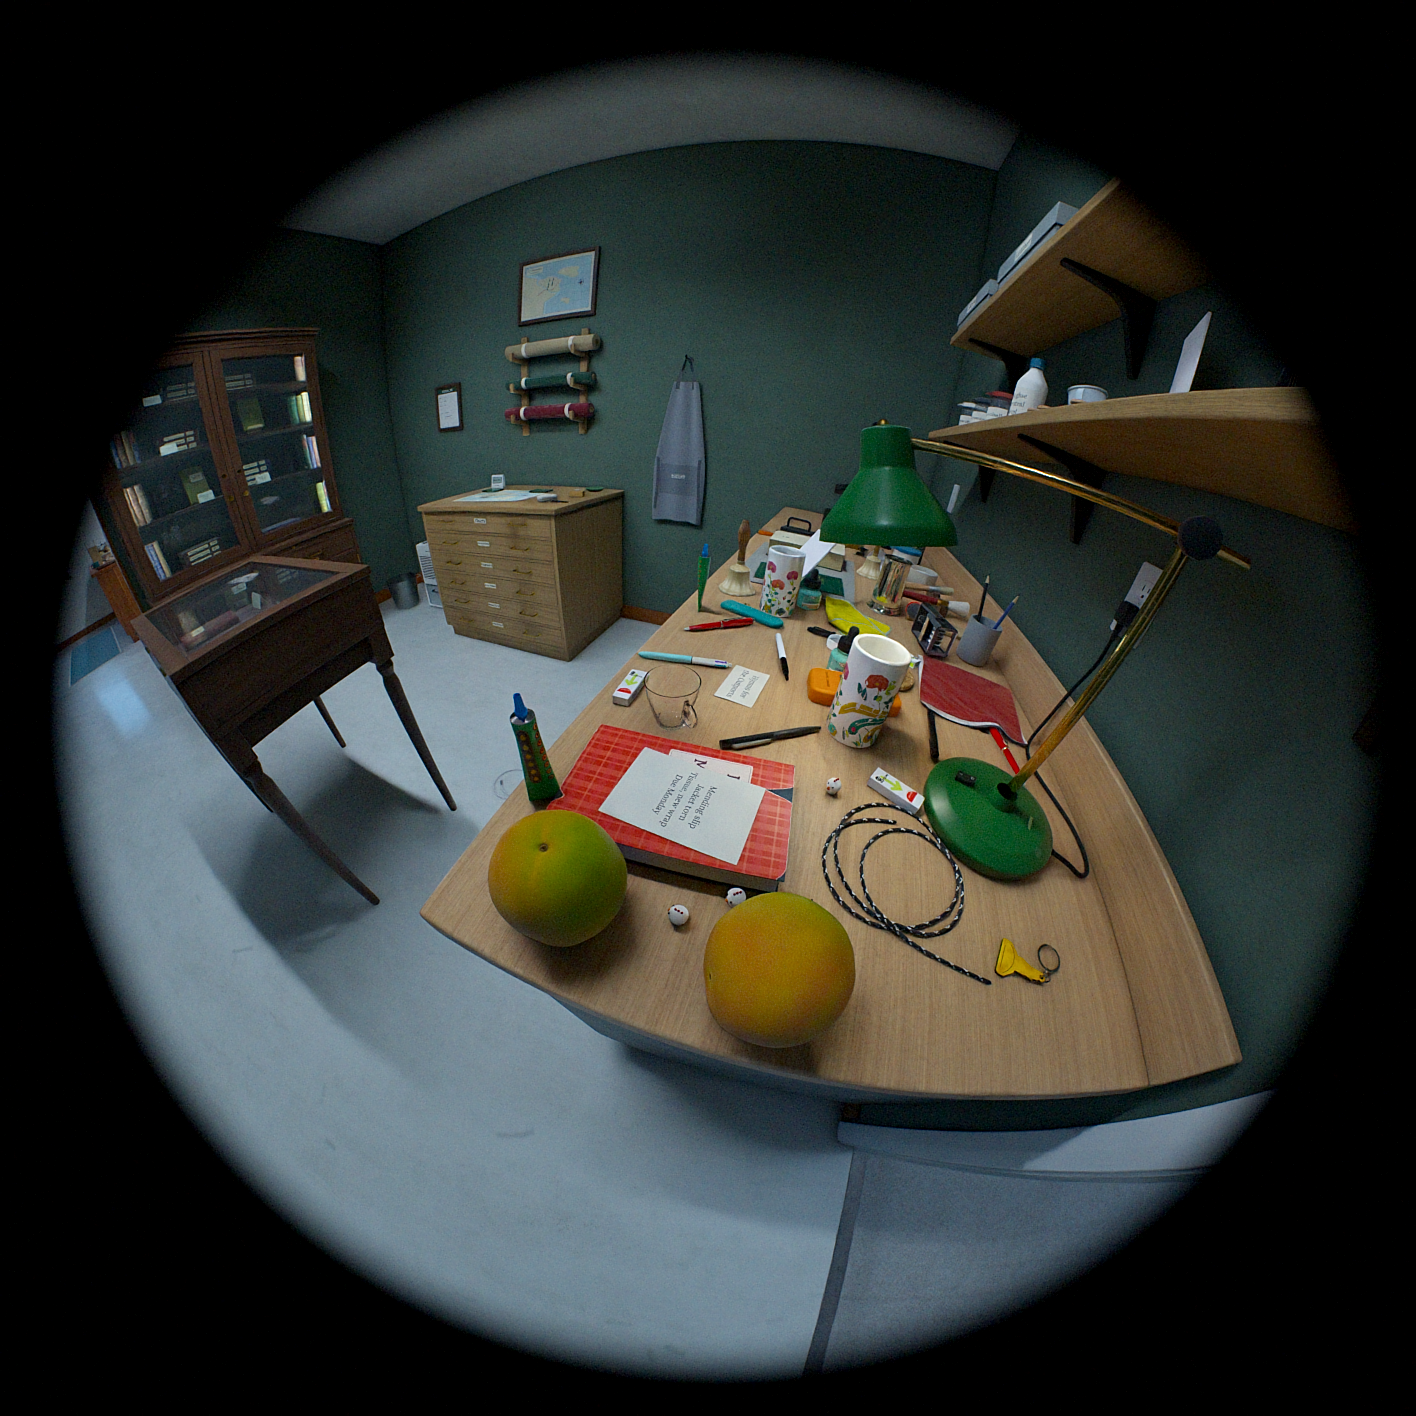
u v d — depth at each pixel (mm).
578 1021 856
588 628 2233
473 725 1677
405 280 1369
